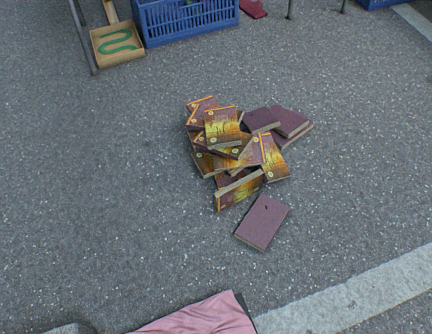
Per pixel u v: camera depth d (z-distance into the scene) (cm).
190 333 96.7
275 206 122.8
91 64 162.6
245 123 140.2
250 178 119.2
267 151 129.8
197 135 126.3
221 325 98.2
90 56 159.8
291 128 137.0
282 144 137.8
